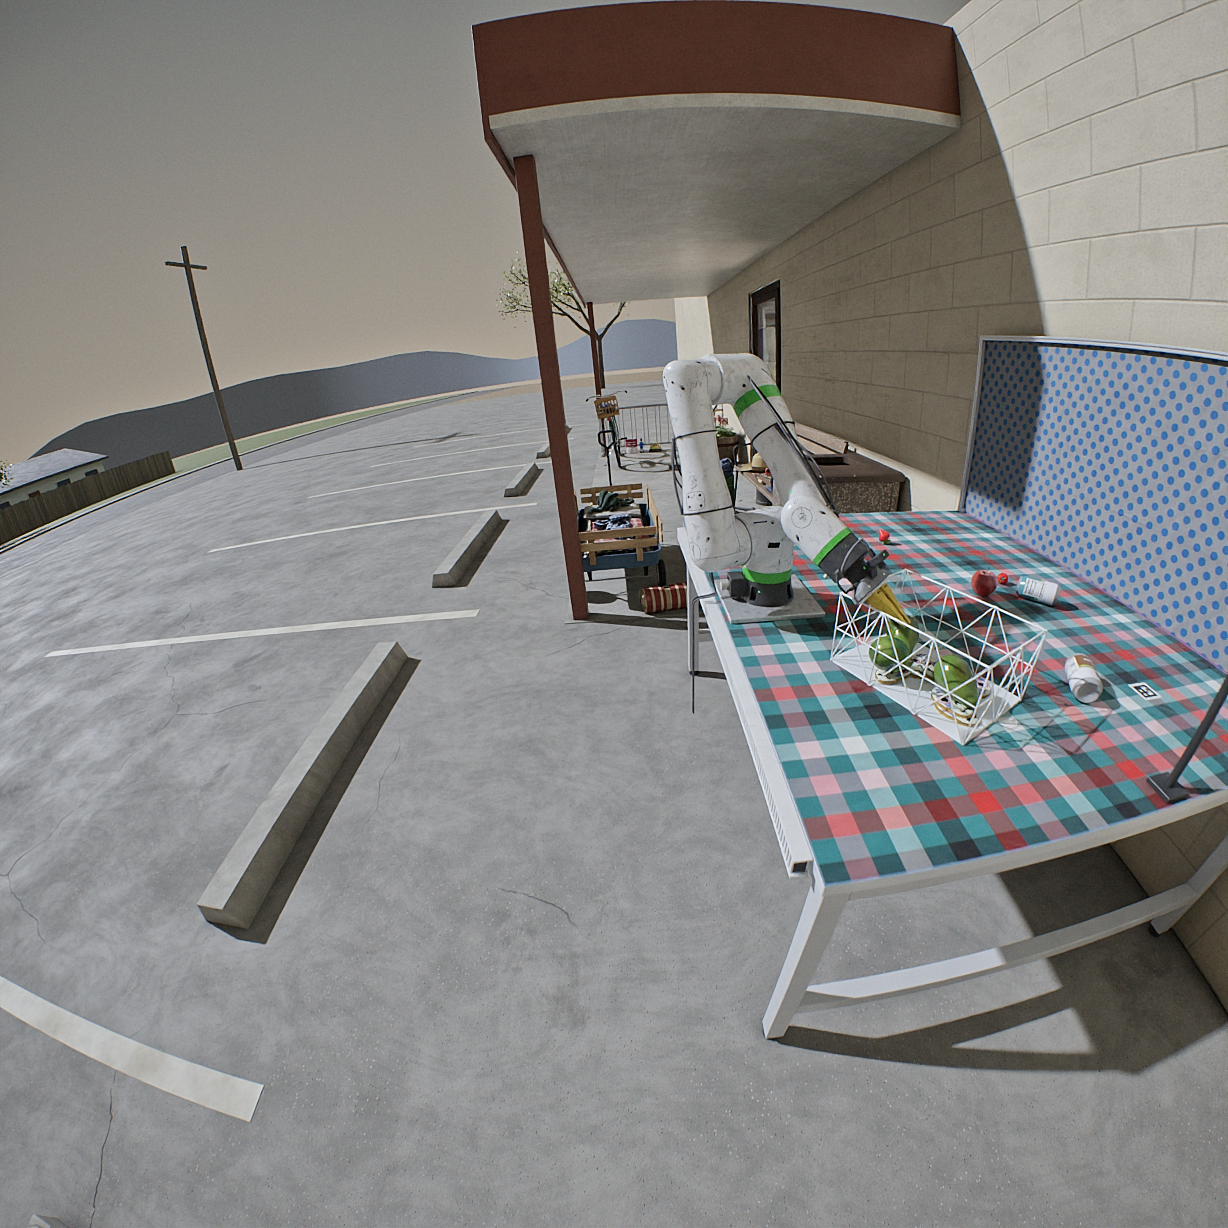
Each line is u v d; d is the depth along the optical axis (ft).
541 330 7.192
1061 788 2.245
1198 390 2.609
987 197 4.529
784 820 2.436
